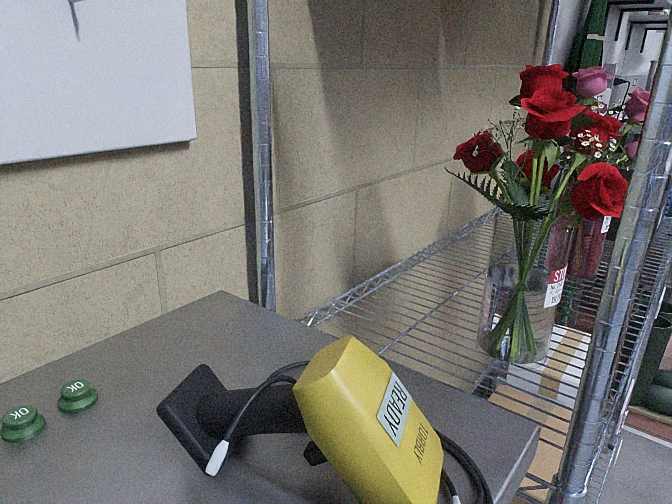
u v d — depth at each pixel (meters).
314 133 0.744
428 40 0.943
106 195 0.507
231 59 0.590
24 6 0.395
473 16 1.069
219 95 0.589
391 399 0.323
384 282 0.998
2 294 0.451
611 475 1.542
